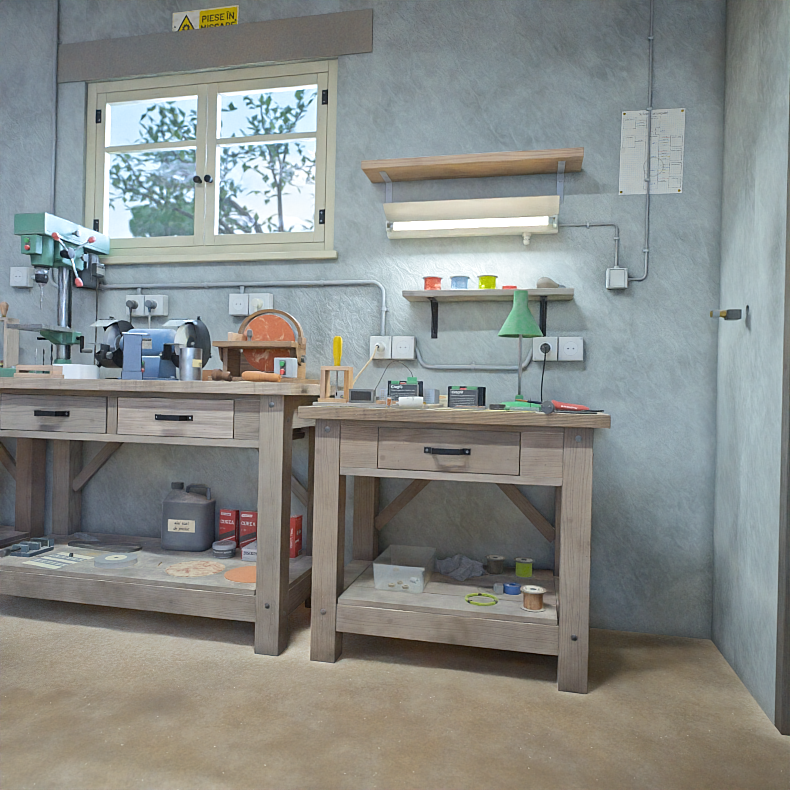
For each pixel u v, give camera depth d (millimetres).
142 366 2258
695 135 2192
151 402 2054
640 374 2228
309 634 2138
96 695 1681
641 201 2230
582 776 1371
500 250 2338
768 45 1756
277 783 1322
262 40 2544
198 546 2410
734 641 1927
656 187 2218
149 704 1640
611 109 2253
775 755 1470
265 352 2186
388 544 2427
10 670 1816
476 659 1967
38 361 2779
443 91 2387
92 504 2715
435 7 2395
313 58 2502
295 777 1344
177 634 2112
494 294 2203
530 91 2316
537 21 2312
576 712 1649
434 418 1806
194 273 2613
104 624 2186
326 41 2484
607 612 2249
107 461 2700
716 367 2174
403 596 1942
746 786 1349
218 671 1841
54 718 1560
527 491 2312
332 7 2486
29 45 2796
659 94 2218
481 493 2349
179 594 2030
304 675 1828
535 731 1551
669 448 2206
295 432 2405
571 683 1758
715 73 2179
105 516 2701
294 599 2089
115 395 2085
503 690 1763
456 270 2373
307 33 2502
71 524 2657
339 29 2473
